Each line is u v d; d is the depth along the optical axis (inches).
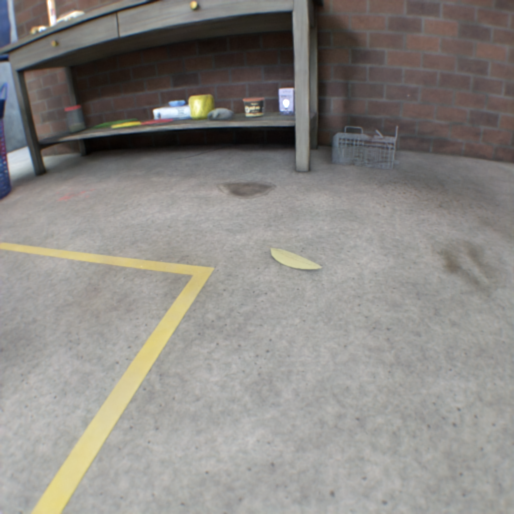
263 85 65.40
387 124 62.66
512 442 11.65
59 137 63.32
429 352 17.66
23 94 57.18
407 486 11.11
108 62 70.32
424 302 21.73
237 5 40.08
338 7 53.28
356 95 61.48
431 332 19.08
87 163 70.86
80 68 72.66
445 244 28.78
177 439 14.04
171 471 12.57
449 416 13.74
